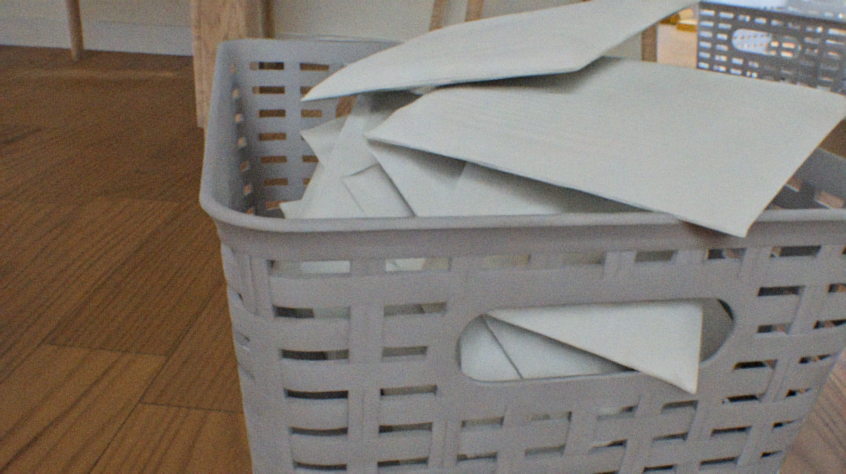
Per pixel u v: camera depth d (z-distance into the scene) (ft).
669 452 1.308
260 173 2.367
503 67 1.335
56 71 4.747
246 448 1.519
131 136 3.499
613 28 1.347
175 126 3.700
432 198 1.453
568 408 1.207
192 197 2.811
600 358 1.363
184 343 1.870
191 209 2.699
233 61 2.224
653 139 1.156
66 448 1.478
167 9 5.414
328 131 1.903
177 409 1.622
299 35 5.386
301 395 1.663
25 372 1.707
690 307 1.278
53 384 1.672
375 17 5.347
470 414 1.171
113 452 1.478
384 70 1.560
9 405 1.590
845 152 4.078
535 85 1.389
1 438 1.490
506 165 1.238
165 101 4.162
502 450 1.221
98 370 1.736
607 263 1.095
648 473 1.337
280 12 5.374
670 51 7.285
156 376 1.730
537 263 1.072
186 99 4.232
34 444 1.481
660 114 1.218
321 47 2.327
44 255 2.277
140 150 3.308
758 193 1.060
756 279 1.168
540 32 1.364
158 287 2.134
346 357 1.682
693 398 1.258
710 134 1.150
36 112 3.802
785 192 1.533
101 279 2.156
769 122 1.172
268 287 1.016
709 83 1.291
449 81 1.414
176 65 5.125
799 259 1.174
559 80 1.391
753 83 1.277
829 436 1.668
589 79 1.375
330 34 5.409
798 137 1.151
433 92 1.473
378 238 0.990
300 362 1.080
